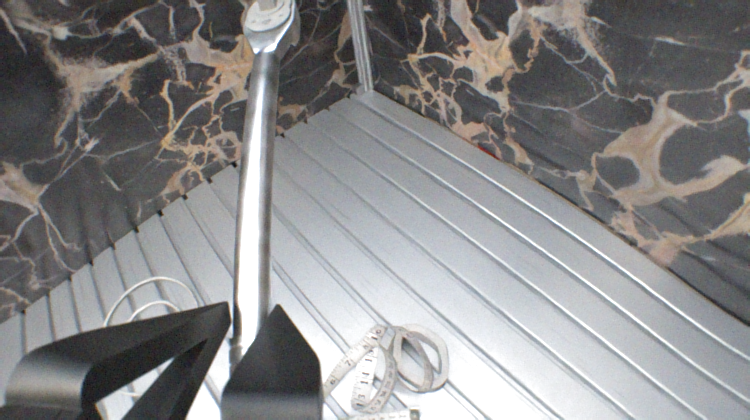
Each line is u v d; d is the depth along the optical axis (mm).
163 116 508
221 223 550
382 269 474
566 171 483
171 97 501
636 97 341
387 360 357
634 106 349
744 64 242
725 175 297
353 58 689
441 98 604
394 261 478
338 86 704
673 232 382
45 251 461
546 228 483
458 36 497
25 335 450
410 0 522
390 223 529
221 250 532
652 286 403
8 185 385
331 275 475
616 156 404
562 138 458
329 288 462
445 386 381
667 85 304
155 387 102
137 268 509
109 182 495
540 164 515
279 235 524
